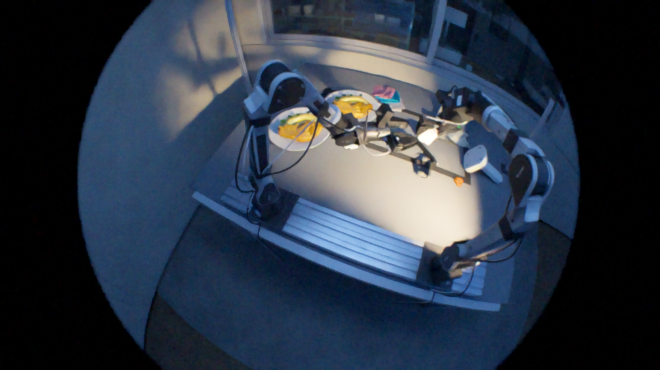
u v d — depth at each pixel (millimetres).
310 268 1311
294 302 1180
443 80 1032
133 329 636
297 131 824
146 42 559
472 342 881
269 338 1029
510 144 240
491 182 721
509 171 232
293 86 304
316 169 760
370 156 793
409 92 1062
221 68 1277
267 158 426
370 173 748
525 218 200
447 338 958
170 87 925
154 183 1040
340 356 968
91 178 477
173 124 1069
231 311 1114
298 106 974
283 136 818
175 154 1169
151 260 1071
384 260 537
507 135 245
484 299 464
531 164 179
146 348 671
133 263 874
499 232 261
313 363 937
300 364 930
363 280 546
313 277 1277
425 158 789
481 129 913
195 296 1140
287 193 652
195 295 1145
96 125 443
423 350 937
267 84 312
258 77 333
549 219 1267
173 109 1023
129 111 685
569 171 734
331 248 560
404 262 531
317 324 1098
